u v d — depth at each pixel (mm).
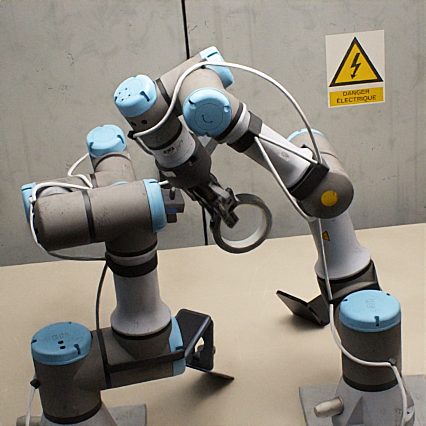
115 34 2158
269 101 2239
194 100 1398
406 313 1968
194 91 1414
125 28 2154
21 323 2052
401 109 2265
